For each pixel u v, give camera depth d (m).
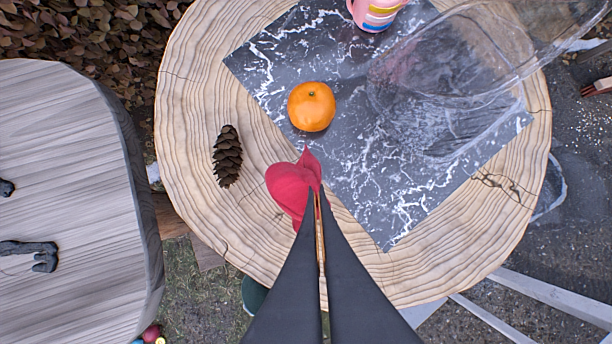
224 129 0.322
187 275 1.325
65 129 0.381
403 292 0.344
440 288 0.346
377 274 0.344
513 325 1.377
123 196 0.377
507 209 0.359
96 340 0.359
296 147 0.350
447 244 0.352
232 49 0.361
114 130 0.384
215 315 1.315
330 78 0.360
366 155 0.353
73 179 0.376
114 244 0.371
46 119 0.381
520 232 0.357
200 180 0.344
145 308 0.369
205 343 1.302
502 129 0.365
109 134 0.383
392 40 0.369
